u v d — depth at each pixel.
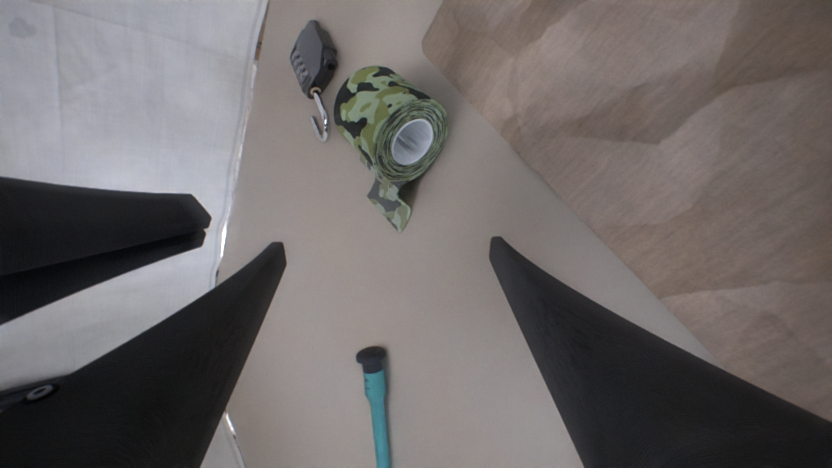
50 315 0.474
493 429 0.223
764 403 0.053
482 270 0.222
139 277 0.522
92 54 0.352
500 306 0.214
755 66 0.131
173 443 0.055
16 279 0.057
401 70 0.262
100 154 0.406
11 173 0.368
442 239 0.244
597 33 0.167
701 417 0.050
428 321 0.257
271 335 0.455
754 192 0.133
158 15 0.367
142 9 0.357
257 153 0.453
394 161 0.219
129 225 0.066
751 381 0.136
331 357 0.355
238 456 0.564
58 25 0.329
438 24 0.233
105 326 0.533
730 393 0.054
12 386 0.505
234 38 0.419
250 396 0.520
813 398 0.125
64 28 0.332
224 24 0.404
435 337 0.253
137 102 0.394
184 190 0.483
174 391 0.056
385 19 0.271
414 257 0.264
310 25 0.321
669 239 0.152
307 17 0.350
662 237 0.154
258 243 0.467
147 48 0.376
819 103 0.121
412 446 0.277
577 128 0.176
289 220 0.401
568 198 0.181
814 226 0.123
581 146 0.175
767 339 0.133
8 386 0.502
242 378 0.540
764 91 0.130
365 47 0.290
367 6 0.285
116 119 0.393
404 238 0.270
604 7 0.165
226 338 0.073
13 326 0.454
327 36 0.318
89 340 0.535
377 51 0.280
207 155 0.477
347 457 0.345
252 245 0.482
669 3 0.148
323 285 0.358
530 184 0.196
